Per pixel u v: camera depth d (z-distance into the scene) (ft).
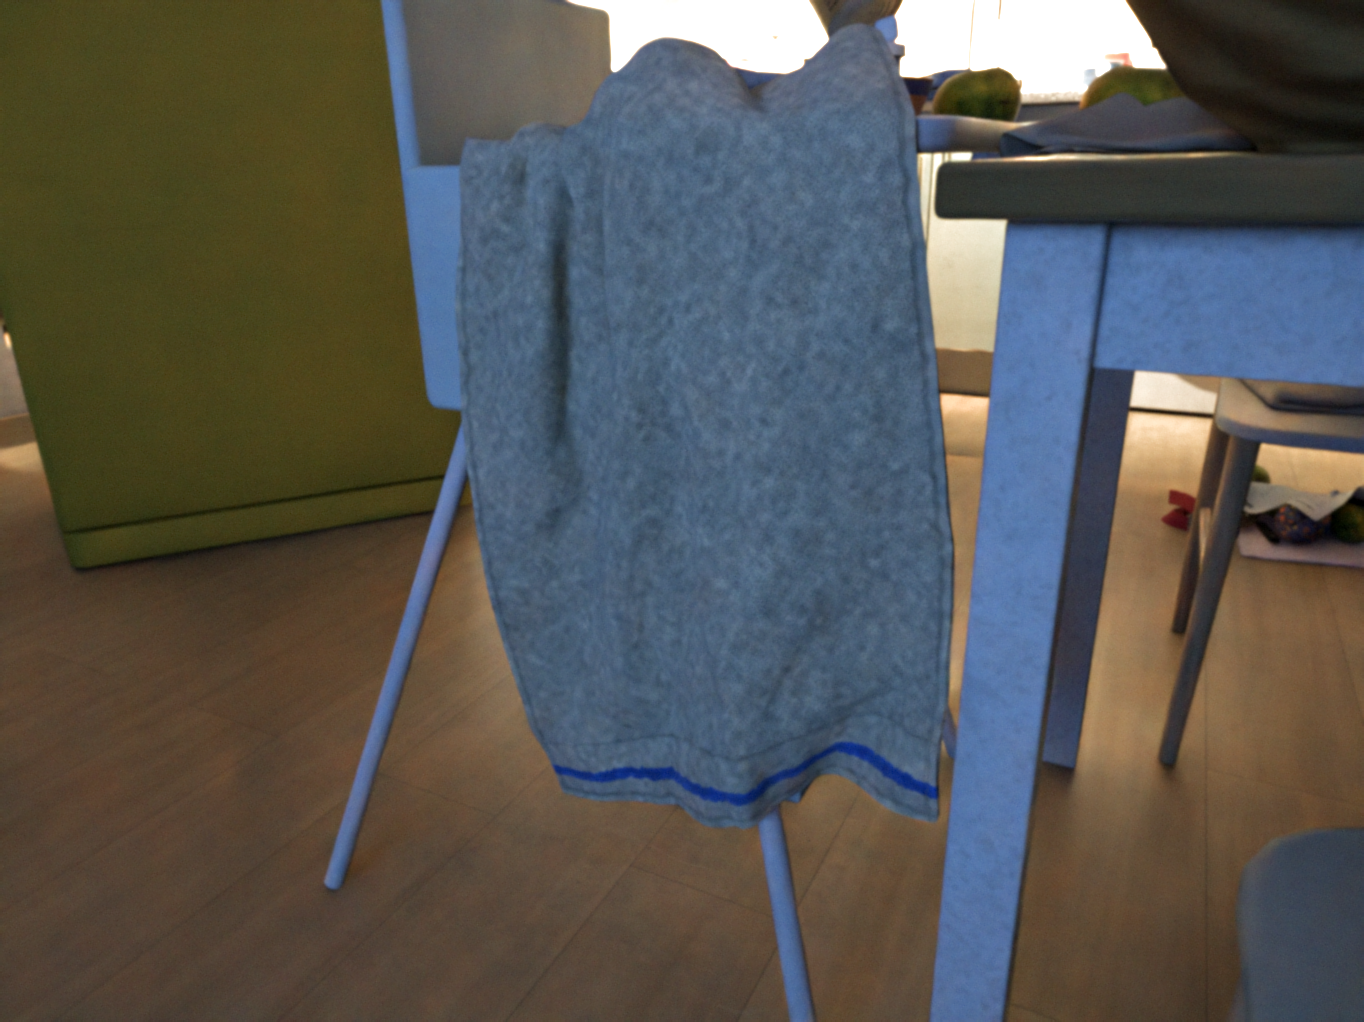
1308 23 1.302
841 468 2.132
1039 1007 2.842
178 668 4.891
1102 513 3.553
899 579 2.211
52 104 5.323
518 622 2.843
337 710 4.480
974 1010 1.922
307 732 4.311
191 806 3.826
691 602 2.496
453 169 2.543
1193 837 3.529
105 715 4.482
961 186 1.353
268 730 4.333
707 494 2.276
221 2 5.517
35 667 4.932
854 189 1.934
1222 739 4.110
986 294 9.485
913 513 2.127
